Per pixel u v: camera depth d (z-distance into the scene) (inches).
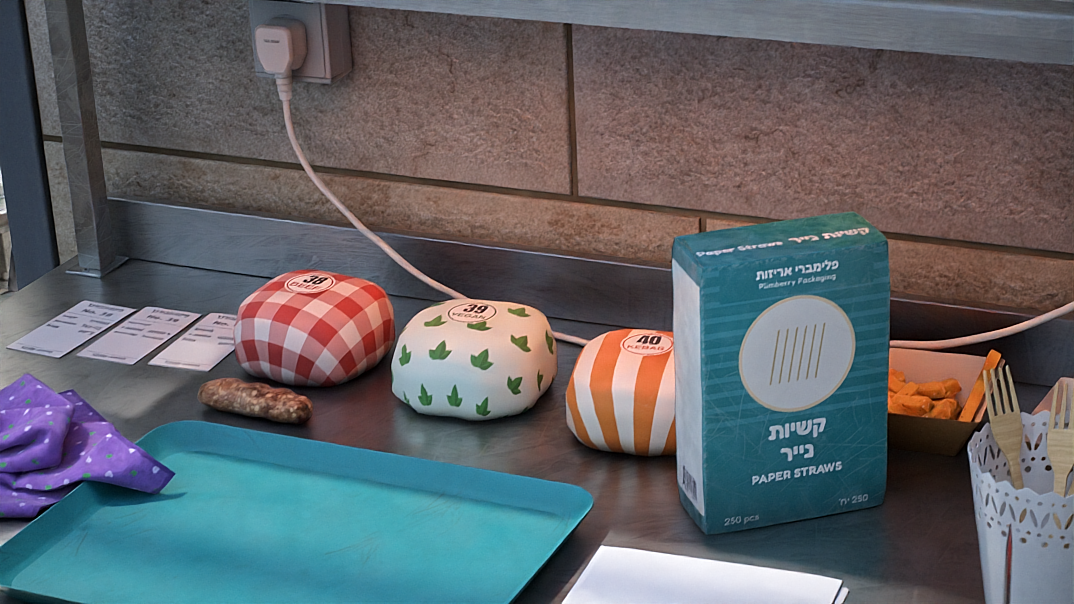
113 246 83.41
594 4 61.32
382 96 78.37
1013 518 58.55
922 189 71.25
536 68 75.40
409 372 69.45
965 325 70.25
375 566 61.27
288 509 64.51
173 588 60.66
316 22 76.22
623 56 73.85
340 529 63.28
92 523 64.25
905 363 69.21
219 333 76.49
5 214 104.99
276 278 74.33
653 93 73.91
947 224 71.35
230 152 82.02
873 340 61.17
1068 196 69.32
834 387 61.40
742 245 60.32
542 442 67.96
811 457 62.05
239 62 80.33
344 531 63.16
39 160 85.71
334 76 77.13
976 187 70.46
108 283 81.20
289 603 59.66
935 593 58.87
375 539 62.65
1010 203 70.20
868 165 71.71
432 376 68.99
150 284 80.94
